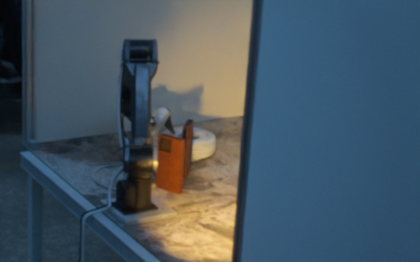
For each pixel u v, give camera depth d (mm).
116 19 2918
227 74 3167
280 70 1784
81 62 2913
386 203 2024
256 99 1781
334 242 1994
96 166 2762
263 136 1818
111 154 2859
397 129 1967
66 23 2848
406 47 1904
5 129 5811
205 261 2206
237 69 3178
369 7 1828
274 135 1829
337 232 1988
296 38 1776
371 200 2001
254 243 1897
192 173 2729
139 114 2395
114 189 2592
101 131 3025
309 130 1863
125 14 2926
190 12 3026
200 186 2638
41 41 2832
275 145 1838
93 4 2867
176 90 3099
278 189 1878
